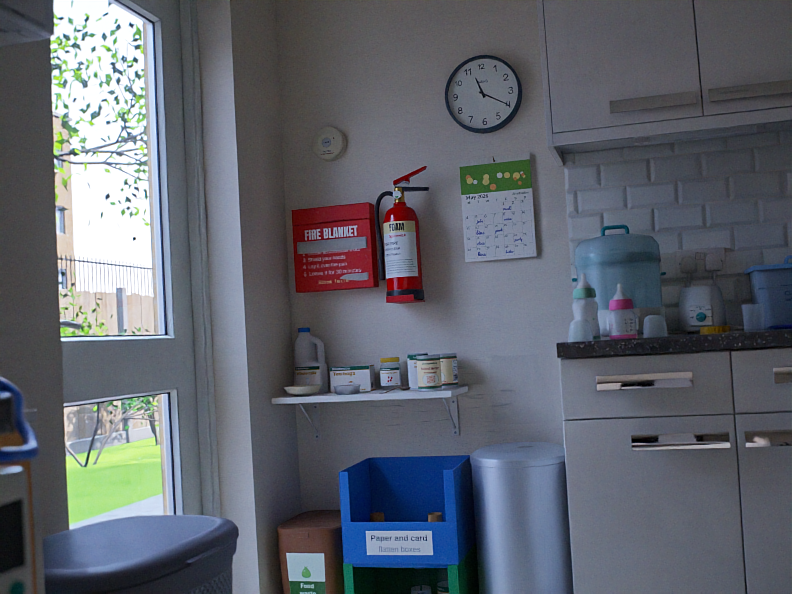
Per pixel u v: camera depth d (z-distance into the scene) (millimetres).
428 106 2916
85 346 2162
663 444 2097
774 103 2321
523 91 2830
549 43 2491
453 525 2523
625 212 2724
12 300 1697
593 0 2461
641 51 2420
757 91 2306
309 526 2684
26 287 1739
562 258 2779
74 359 2116
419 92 2926
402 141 2937
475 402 2840
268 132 2951
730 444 2082
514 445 2602
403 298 2763
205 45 2748
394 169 2941
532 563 2464
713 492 2089
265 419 2772
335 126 3004
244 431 2669
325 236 2937
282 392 2914
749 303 2618
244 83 2793
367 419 2939
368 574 2813
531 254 2792
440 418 2871
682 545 2104
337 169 2997
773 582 2045
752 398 2072
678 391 2119
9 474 767
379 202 2860
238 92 2746
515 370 2808
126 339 2339
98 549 1517
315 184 3017
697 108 2375
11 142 1723
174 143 2651
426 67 2922
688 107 2381
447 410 2766
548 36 2493
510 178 2819
